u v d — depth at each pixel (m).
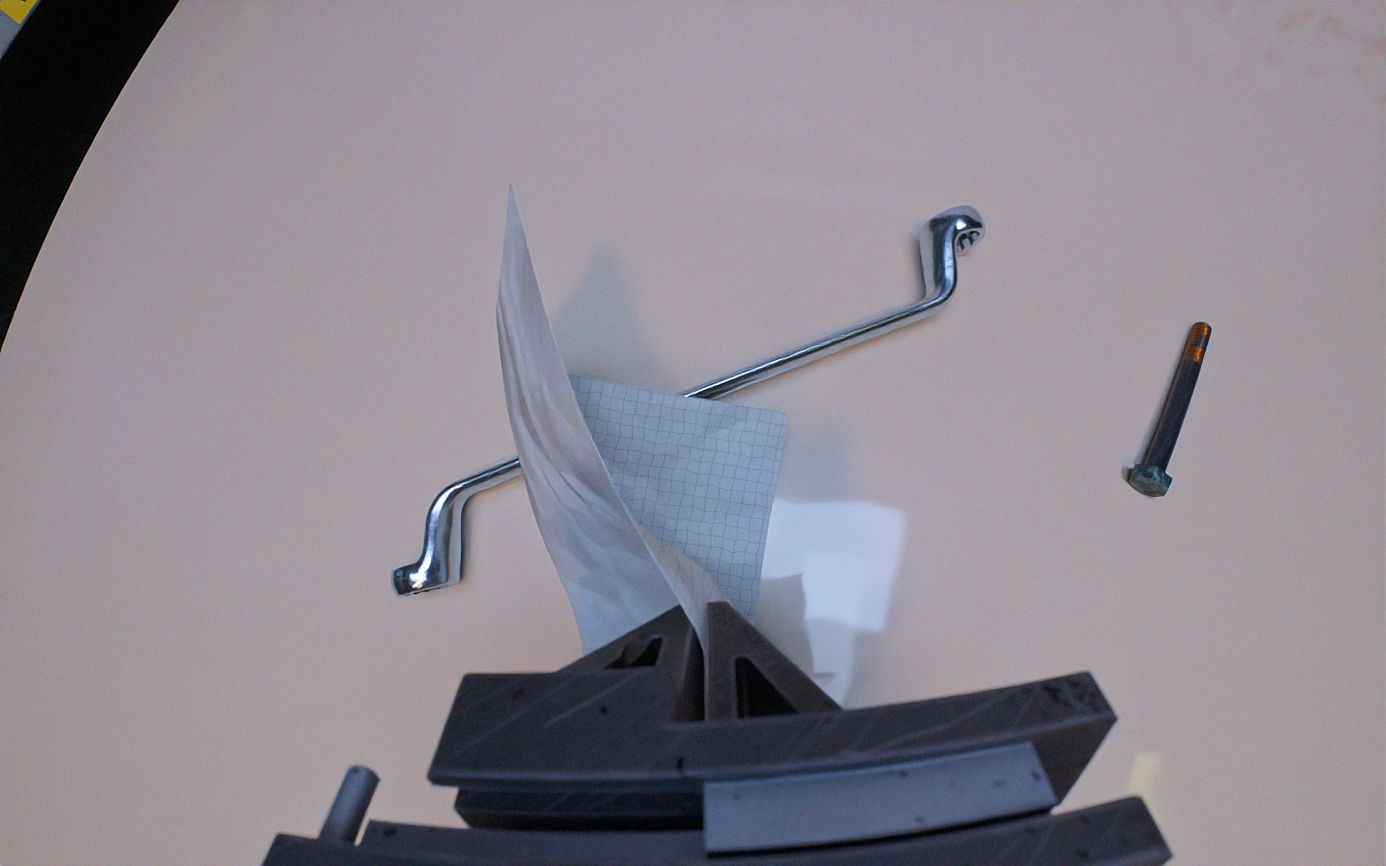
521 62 0.291
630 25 0.292
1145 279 0.240
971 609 0.216
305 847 0.052
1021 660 0.210
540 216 0.267
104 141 0.321
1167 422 0.215
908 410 0.235
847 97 0.271
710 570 0.226
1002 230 0.250
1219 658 0.201
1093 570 0.215
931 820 0.053
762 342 0.245
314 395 0.256
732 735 0.063
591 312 0.254
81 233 0.301
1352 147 0.250
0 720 0.230
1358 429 0.215
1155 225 0.246
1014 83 0.269
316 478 0.247
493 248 0.265
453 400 0.250
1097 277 0.242
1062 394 0.232
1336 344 0.226
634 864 0.051
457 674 0.224
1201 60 0.268
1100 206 0.250
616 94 0.281
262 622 0.234
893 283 0.247
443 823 0.211
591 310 0.254
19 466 0.265
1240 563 0.209
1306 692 0.193
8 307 0.730
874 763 0.059
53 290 0.293
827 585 0.223
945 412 0.234
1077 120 0.262
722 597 0.144
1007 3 0.282
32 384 0.278
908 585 0.220
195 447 0.256
